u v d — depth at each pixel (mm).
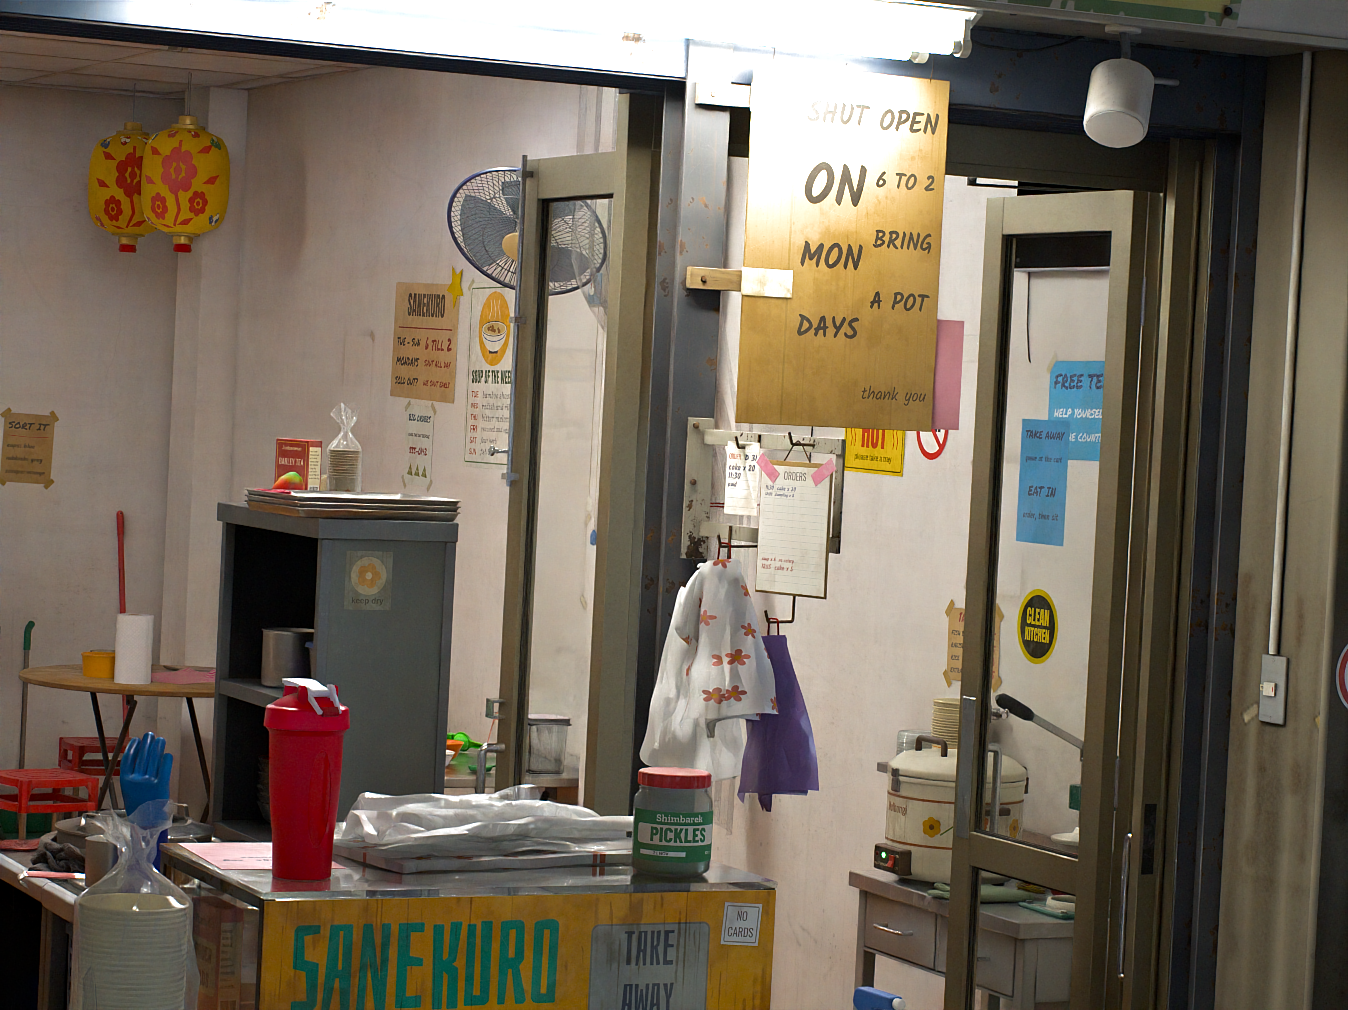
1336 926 5805
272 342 12359
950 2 5333
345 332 11677
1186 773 6069
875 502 8300
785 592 5154
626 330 5764
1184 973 6090
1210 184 6107
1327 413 5785
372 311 11449
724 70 5501
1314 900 5783
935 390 5687
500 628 10378
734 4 5310
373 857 3982
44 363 13172
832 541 5113
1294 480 5863
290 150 12244
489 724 10432
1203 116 5927
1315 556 5803
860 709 8336
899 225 5636
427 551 7525
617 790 5803
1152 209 6256
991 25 5695
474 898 3859
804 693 8600
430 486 10929
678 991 3980
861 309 5613
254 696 7794
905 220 5640
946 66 5694
